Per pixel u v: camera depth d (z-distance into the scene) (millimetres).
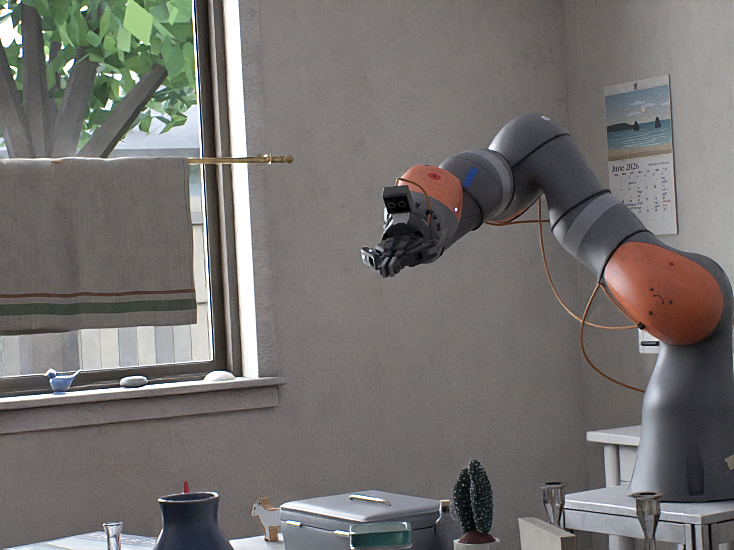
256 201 4307
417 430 4550
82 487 4067
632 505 2922
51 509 4026
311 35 4412
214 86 4382
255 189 4307
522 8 4756
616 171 4640
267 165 4338
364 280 4476
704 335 2969
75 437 4060
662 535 2843
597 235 3040
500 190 2974
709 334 2986
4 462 3971
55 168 3963
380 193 4507
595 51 4705
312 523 2542
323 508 2537
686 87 4375
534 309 4754
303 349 4379
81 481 4066
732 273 4256
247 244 4319
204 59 4391
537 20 4782
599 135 4708
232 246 4377
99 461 4090
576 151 3120
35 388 4105
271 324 4317
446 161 2993
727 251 4268
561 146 3103
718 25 4256
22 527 3989
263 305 4310
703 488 2928
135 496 4135
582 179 3088
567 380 4807
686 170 4391
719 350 3014
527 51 4762
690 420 2946
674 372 3006
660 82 4457
